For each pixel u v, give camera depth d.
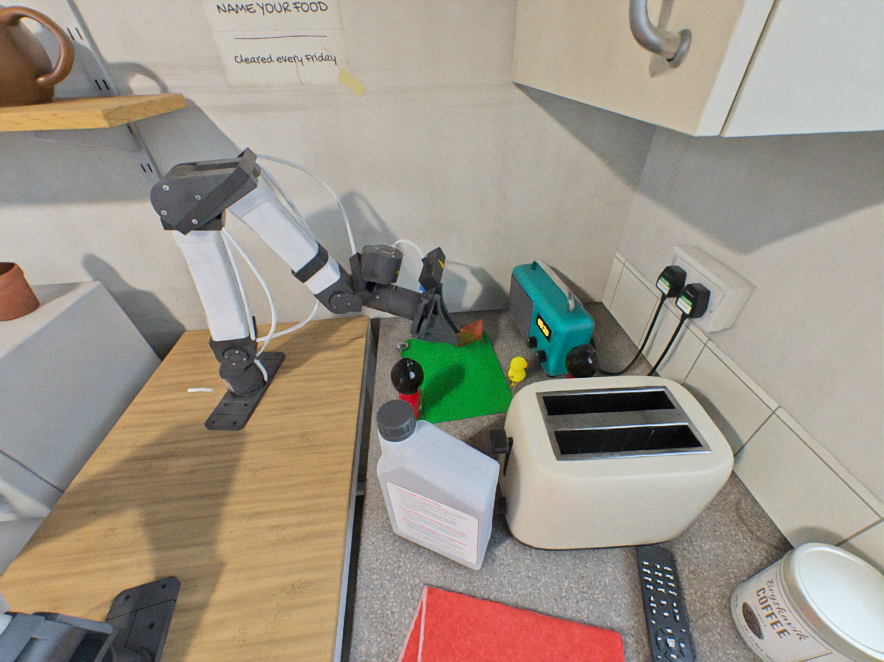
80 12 0.529
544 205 0.791
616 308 0.903
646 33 0.225
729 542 0.502
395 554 0.499
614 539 0.472
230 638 0.404
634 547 0.500
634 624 0.434
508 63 0.621
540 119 0.682
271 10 0.548
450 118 0.666
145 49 0.562
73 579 0.453
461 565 0.487
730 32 0.199
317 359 0.767
